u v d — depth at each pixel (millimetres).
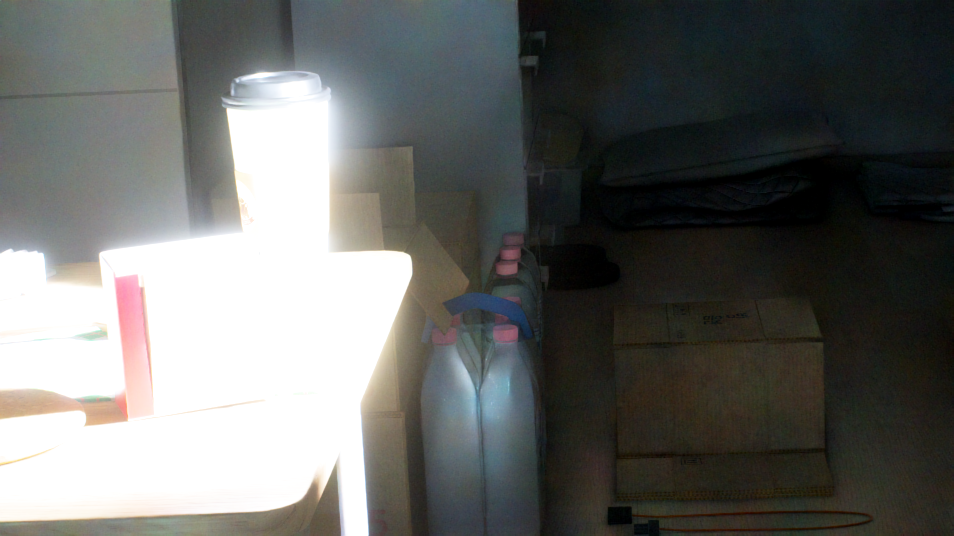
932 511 3399
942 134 5991
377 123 4072
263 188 1732
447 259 3572
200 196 3250
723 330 3692
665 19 5971
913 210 5476
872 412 3916
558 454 3775
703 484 3527
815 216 5492
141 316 1444
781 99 5997
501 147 4068
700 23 5968
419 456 3498
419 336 3544
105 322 1677
